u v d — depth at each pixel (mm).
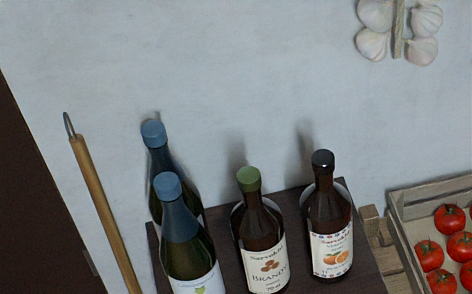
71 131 1243
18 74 1132
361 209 1614
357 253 1412
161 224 1294
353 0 1210
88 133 1256
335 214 1224
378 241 1649
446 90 1431
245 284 1330
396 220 1542
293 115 1363
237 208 1211
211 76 1242
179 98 1257
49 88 1167
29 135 1237
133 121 1265
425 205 1623
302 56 1266
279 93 1313
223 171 1419
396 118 1449
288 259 1330
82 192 1354
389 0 1231
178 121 1294
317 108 1367
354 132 1444
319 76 1311
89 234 1442
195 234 1187
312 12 1204
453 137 1542
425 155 1559
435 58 1359
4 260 1443
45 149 1255
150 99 1240
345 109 1390
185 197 1267
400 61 1340
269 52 1239
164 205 1131
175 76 1220
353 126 1431
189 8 1133
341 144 1459
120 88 1206
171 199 1114
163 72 1207
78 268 1524
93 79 1178
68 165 1296
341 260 1320
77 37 1114
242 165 1422
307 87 1322
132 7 1103
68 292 1572
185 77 1227
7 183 1300
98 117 1237
